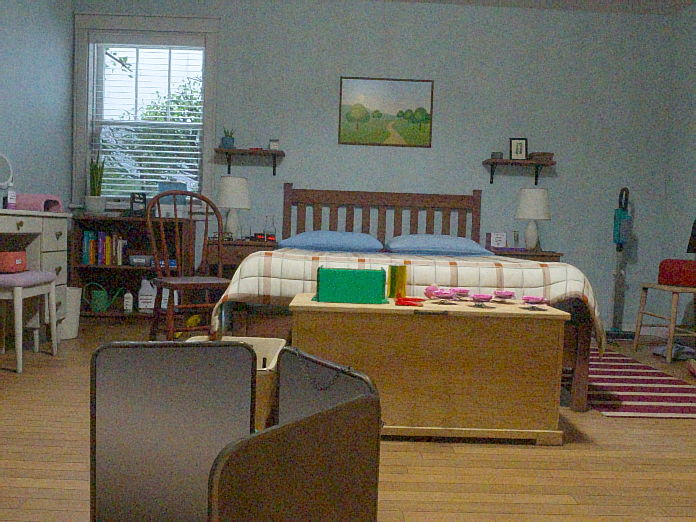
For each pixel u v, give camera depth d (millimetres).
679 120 4151
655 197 4325
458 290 2167
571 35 4252
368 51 4242
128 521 1222
